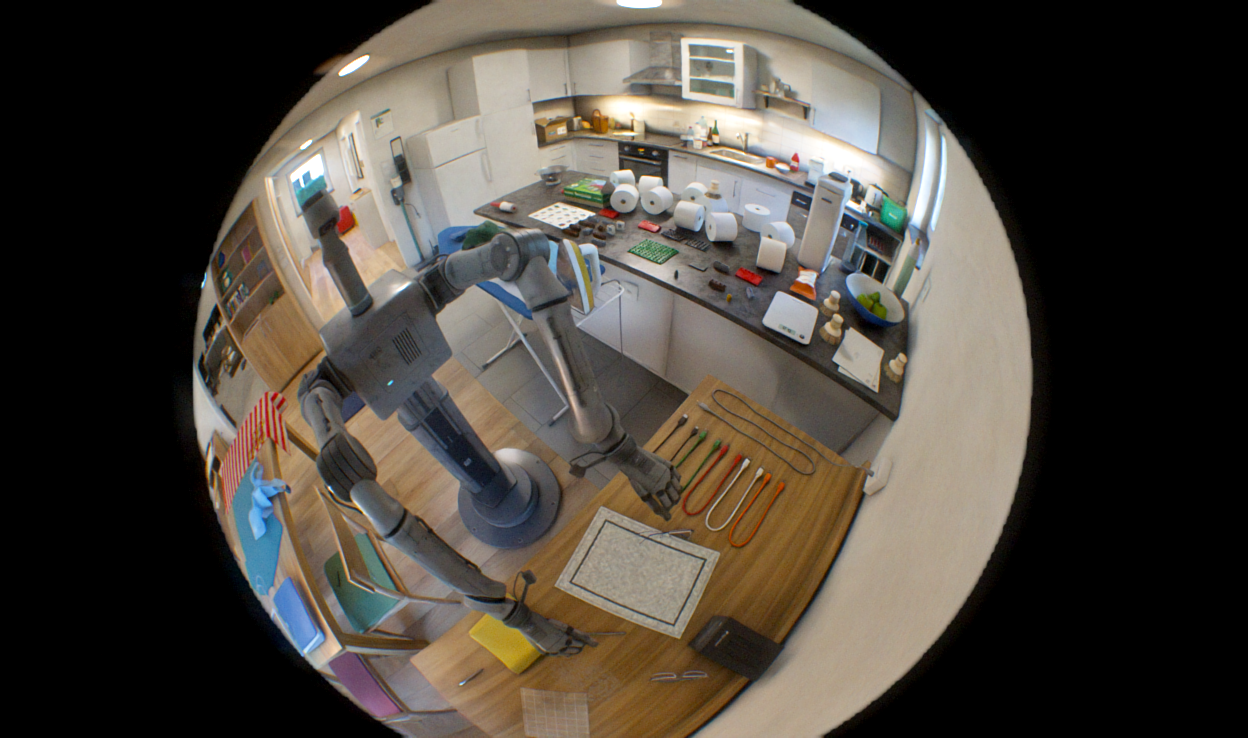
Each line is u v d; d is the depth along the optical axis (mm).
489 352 2252
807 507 779
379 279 647
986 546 106
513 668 538
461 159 2343
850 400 1094
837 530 682
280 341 1935
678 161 2633
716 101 2101
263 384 2242
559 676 544
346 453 366
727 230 1274
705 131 2625
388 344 613
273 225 1485
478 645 585
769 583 664
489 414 1936
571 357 574
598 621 644
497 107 2270
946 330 581
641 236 1393
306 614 461
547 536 1484
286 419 1936
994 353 273
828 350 945
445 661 537
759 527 765
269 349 1838
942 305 652
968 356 404
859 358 908
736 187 2451
